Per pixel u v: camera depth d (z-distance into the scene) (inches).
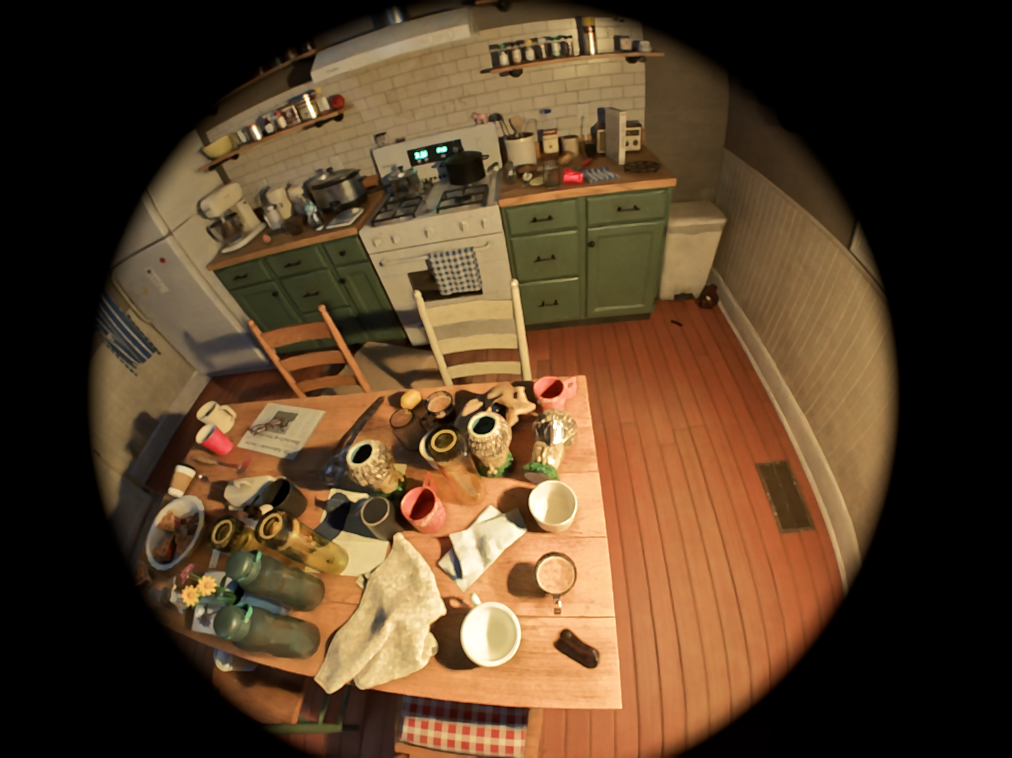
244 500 36.67
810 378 55.19
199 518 37.65
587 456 34.38
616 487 62.25
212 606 29.45
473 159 70.82
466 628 24.45
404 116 73.97
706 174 78.55
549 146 73.29
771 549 50.09
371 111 73.11
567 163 71.90
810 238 50.33
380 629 25.99
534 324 92.23
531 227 69.50
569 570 25.67
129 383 83.20
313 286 83.32
